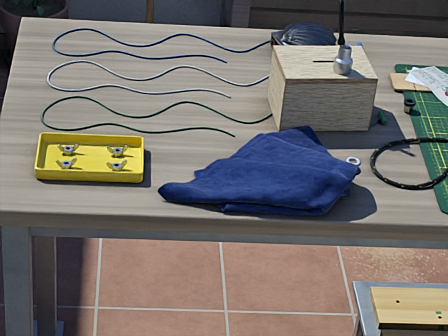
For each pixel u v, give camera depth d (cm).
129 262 263.4
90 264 261.6
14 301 167.2
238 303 254.4
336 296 259.4
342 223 158.0
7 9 328.6
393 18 329.3
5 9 328.5
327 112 175.6
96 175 160.1
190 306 252.2
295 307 254.9
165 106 180.0
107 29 200.6
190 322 247.8
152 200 158.4
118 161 165.1
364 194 164.0
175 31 202.1
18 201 155.5
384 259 272.5
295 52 178.1
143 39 198.5
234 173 161.4
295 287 260.8
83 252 265.0
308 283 262.4
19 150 166.1
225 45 199.2
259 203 157.0
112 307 249.7
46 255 225.8
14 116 173.8
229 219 156.5
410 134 179.2
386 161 171.9
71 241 268.1
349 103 175.2
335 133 177.5
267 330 247.7
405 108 184.1
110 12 350.5
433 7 355.4
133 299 252.6
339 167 160.0
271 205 157.6
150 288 256.2
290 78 170.9
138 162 165.3
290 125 176.0
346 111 176.0
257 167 161.0
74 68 187.8
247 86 187.7
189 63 192.6
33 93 180.0
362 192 164.4
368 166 170.3
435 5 355.0
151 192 160.0
